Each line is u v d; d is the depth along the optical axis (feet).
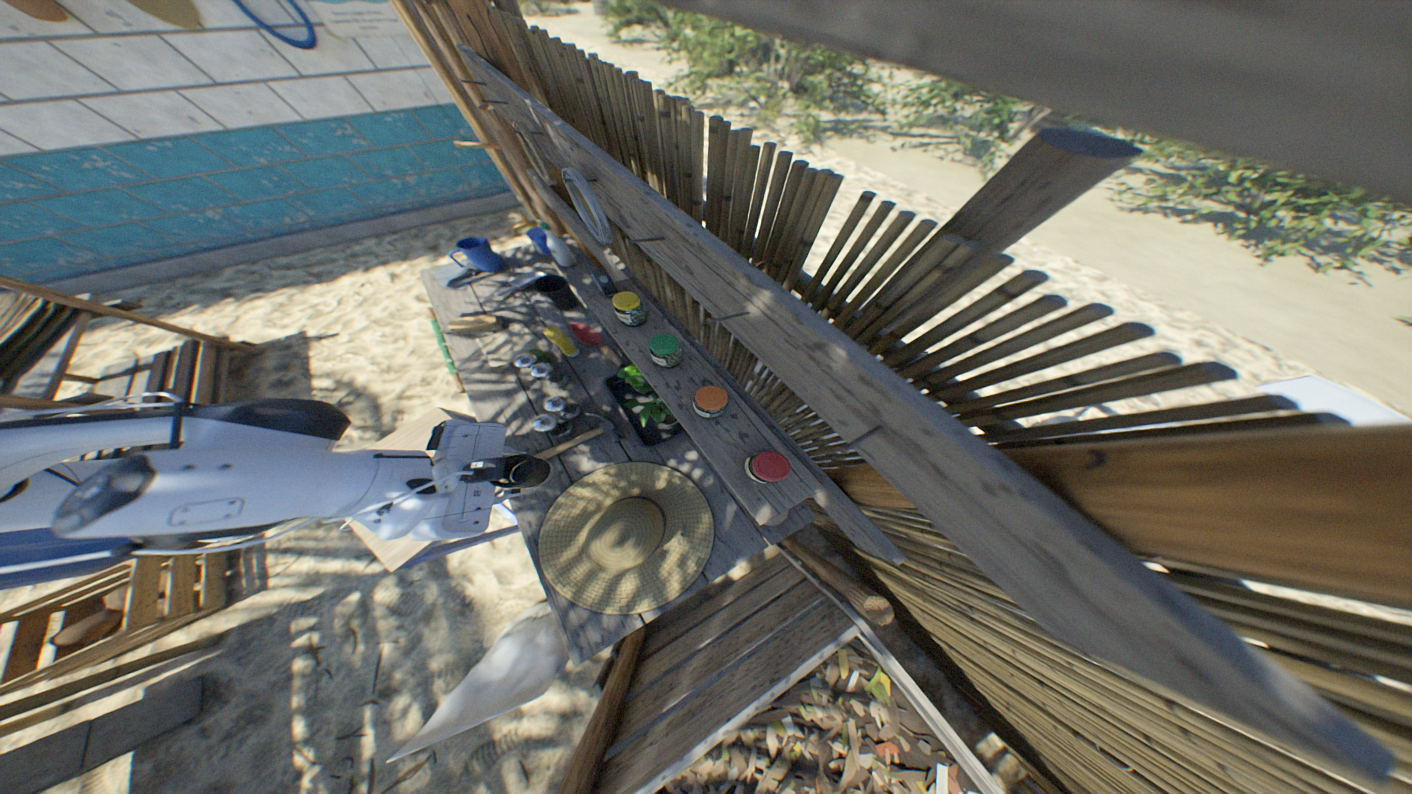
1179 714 1.141
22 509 1.170
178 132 5.562
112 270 6.661
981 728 3.431
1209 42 0.217
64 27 4.386
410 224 8.356
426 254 7.858
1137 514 0.512
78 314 4.299
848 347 0.789
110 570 3.489
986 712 3.115
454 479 1.219
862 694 2.519
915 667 3.710
